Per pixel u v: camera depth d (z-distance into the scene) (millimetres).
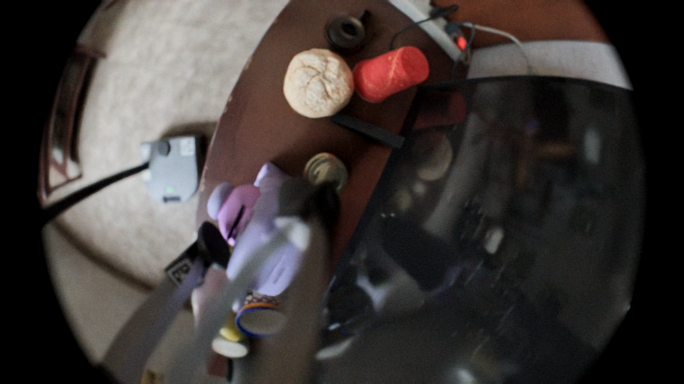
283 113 247
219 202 133
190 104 645
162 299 57
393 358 134
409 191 207
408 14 246
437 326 117
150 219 686
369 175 331
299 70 198
